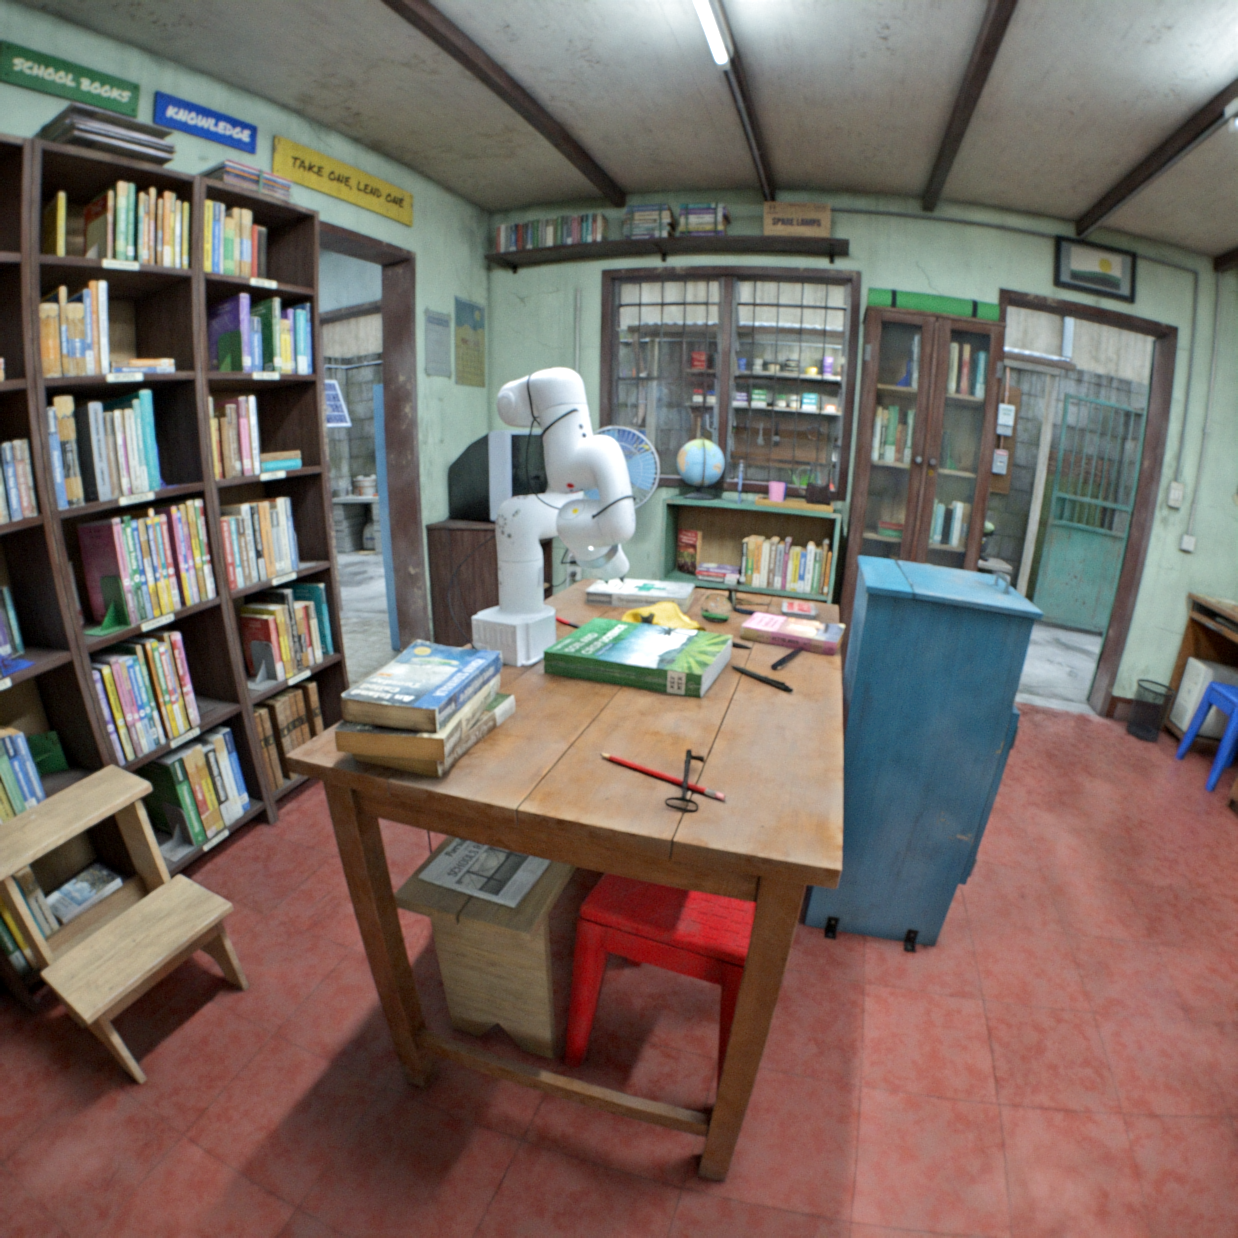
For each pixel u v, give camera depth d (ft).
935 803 4.373
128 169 3.023
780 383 9.576
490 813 2.333
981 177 6.064
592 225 8.462
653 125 6.033
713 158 6.919
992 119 4.585
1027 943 4.797
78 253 3.481
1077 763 7.880
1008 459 15.159
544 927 3.433
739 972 3.088
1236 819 6.392
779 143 6.249
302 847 5.942
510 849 2.563
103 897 3.962
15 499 3.163
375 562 19.846
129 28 2.701
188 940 3.613
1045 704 9.896
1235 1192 2.401
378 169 6.474
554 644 3.598
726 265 8.565
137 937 3.530
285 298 5.235
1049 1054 3.730
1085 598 14.356
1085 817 6.599
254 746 5.885
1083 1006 4.085
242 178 4.042
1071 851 5.991
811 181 7.336
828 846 2.097
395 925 3.162
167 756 5.057
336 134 5.593
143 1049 3.563
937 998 4.339
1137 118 3.608
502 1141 3.354
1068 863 5.801
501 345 10.184
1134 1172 2.758
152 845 3.933
